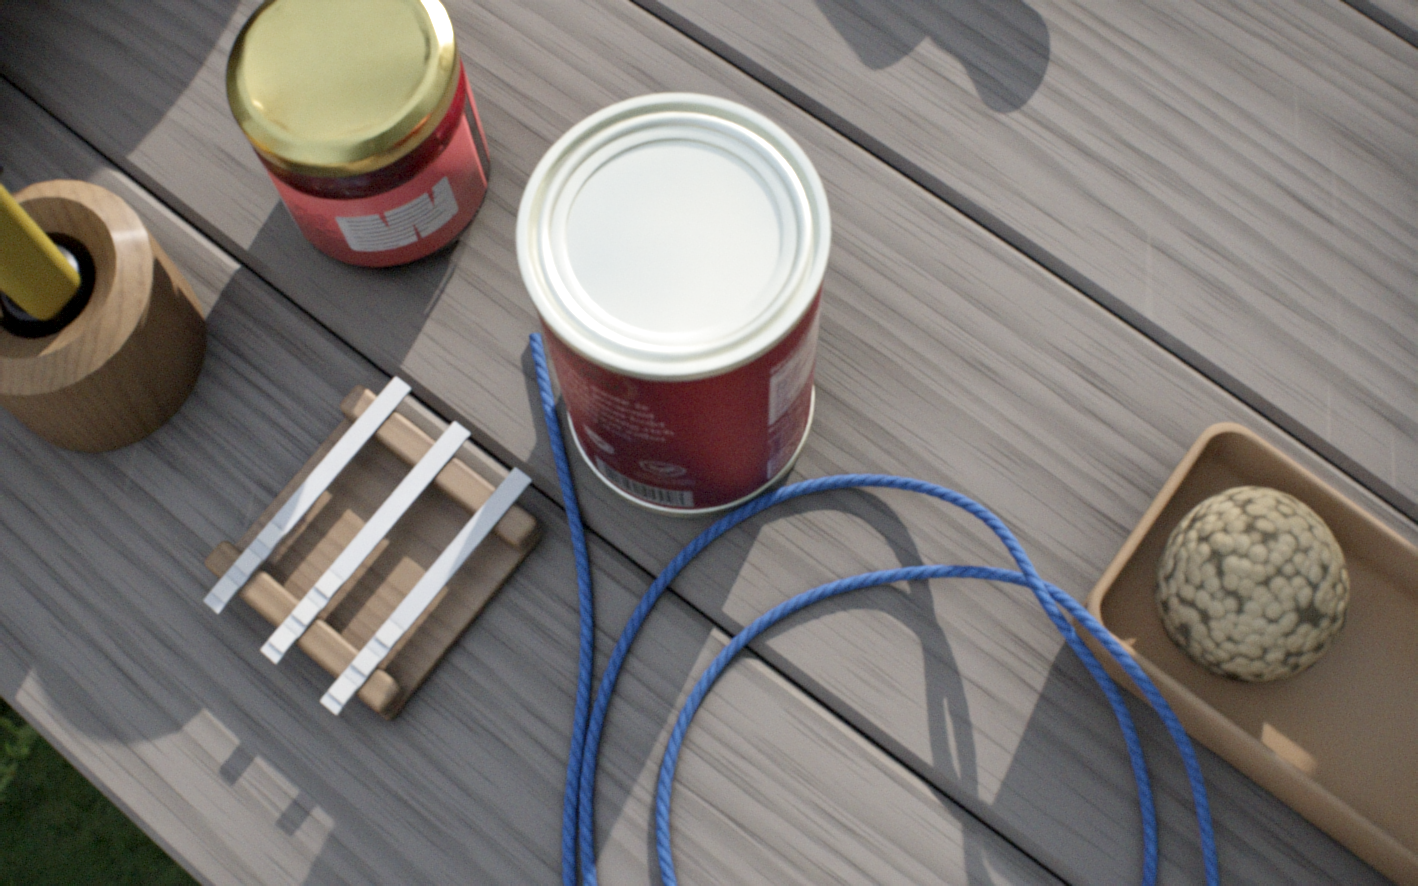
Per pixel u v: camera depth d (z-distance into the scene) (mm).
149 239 446
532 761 441
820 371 476
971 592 451
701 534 457
